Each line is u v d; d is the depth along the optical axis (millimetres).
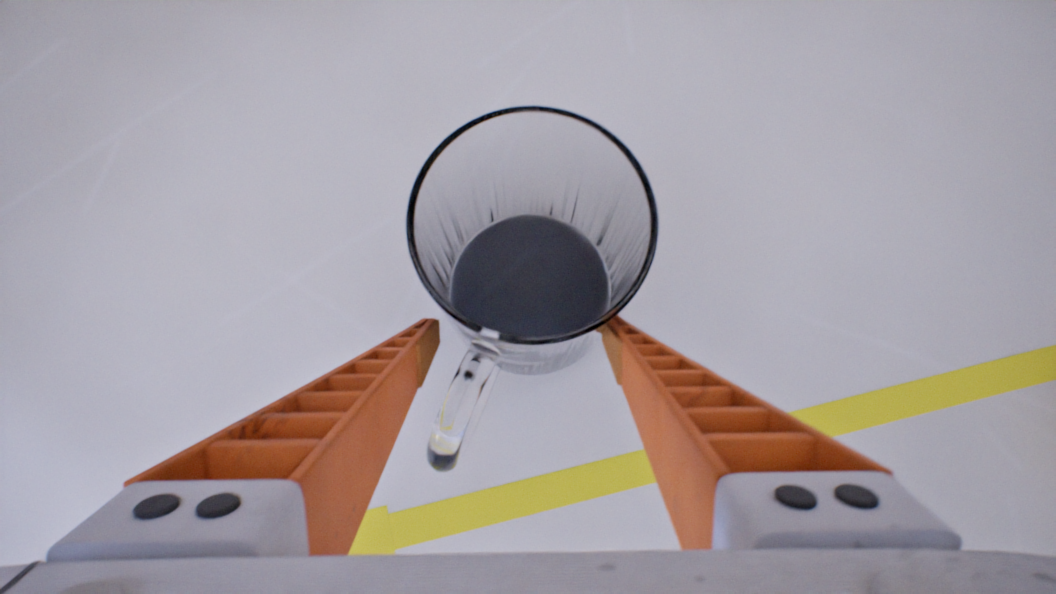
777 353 227
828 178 244
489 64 254
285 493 69
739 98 251
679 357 127
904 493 67
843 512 63
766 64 255
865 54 257
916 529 60
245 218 237
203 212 237
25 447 216
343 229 236
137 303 229
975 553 51
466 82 252
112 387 221
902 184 244
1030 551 212
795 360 227
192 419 219
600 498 215
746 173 244
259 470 83
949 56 257
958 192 243
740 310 231
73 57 252
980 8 263
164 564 51
